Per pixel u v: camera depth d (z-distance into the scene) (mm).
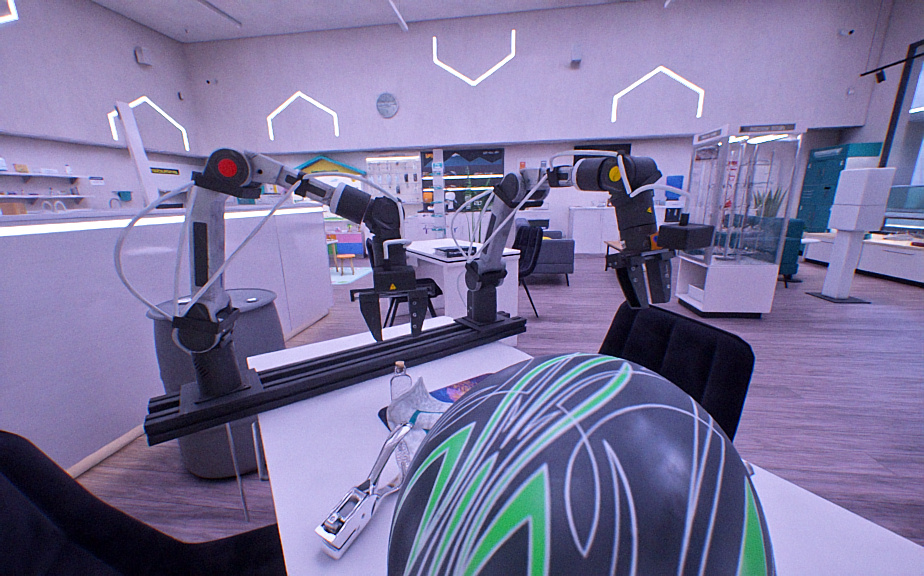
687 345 855
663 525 181
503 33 6085
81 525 566
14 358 1360
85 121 5278
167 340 1407
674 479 196
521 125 6406
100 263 1642
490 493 204
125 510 1430
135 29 5963
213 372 660
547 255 4632
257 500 1461
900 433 1758
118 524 617
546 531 183
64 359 1513
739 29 5645
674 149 6533
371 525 454
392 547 242
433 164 5261
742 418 1905
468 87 6365
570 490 192
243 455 1556
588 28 5907
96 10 5401
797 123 2913
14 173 4656
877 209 3535
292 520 464
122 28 5764
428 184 7251
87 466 1654
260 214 2707
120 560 601
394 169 7265
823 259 5508
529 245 3542
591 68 6043
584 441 209
